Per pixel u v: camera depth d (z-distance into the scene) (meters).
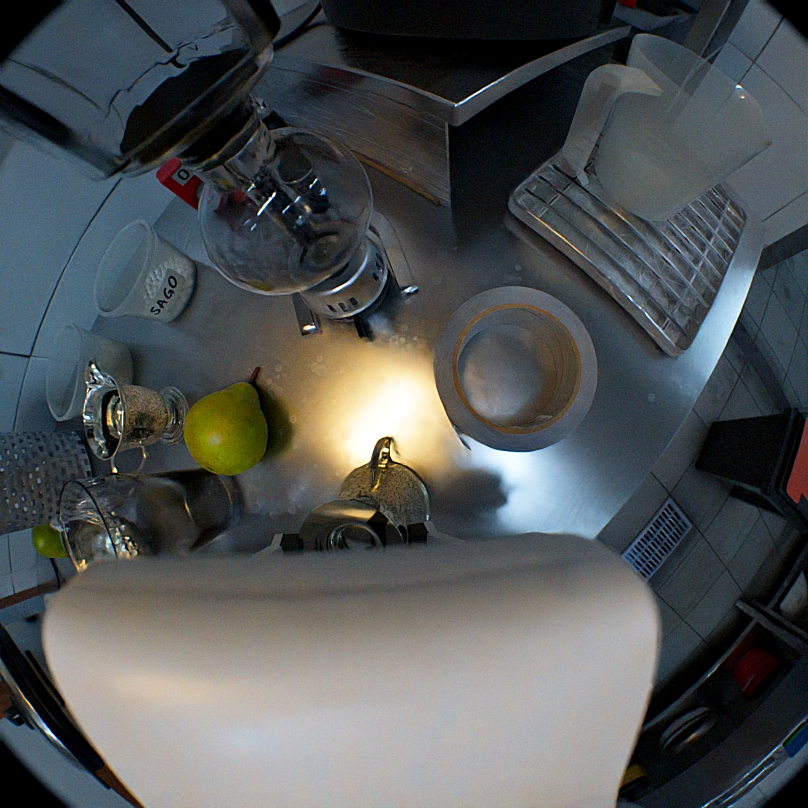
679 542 0.957
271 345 0.276
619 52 0.297
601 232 0.243
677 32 0.150
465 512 0.254
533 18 0.097
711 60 0.206
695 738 0.566
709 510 0.946
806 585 0.618
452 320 0.214
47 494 0.221
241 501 0.276
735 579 0.901
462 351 0.258
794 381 0.886
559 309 0.207
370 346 0.266
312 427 0.270
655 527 1.031
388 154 0.238
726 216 0.210
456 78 0.138
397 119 0.181
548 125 0.253
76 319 0.285
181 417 0.280
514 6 0.089
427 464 0.259
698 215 0.215
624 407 0.242
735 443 0.768
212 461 0.214
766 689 0.443
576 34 0.110
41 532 0.270
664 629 0.942
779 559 0.855
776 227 0.448
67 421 0.317
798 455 0.467
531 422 0.238
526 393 0.252
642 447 0.239
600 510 0.242
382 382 0.264
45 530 0.279
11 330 0.185
